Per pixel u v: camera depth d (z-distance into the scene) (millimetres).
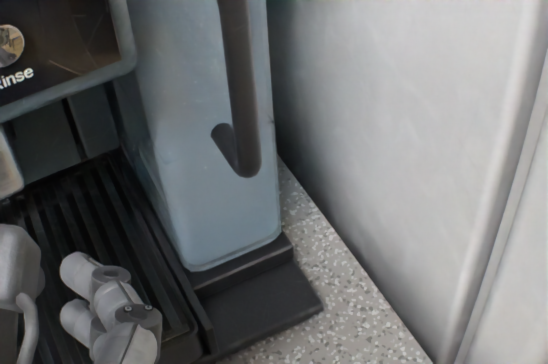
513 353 355
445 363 456
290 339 428
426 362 411
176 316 391
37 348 407
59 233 436
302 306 426
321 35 429
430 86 337
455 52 305
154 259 424
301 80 489
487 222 343
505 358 365
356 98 419
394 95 374
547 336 324
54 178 469
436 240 393
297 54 477
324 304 444
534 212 294
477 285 390
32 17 231
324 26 420
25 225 443
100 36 250
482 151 316
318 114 485
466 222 354
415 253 425
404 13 331
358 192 472
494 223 347
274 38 505
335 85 440
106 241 462
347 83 423
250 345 427
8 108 252
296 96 510
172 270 418
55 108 420
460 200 351
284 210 499
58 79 254
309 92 484
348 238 524
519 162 311
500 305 351
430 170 369
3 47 228
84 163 480
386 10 346
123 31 256
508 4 257
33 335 137
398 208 424
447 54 312
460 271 379
